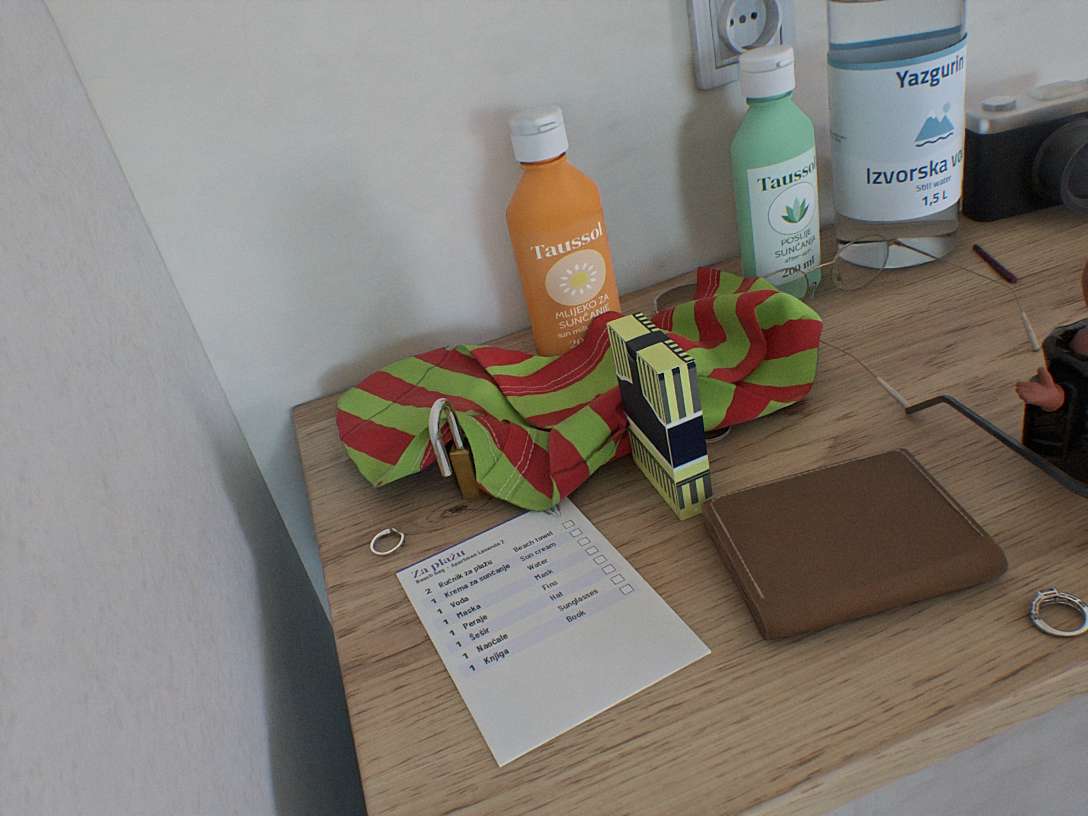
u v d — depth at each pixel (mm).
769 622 394
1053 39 754
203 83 575
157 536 367
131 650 293
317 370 687
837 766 346
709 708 380
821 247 728
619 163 686
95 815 227
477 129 642
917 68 586
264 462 708
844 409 537
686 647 408
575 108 657
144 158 585
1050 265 628
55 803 210
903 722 355
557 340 619
